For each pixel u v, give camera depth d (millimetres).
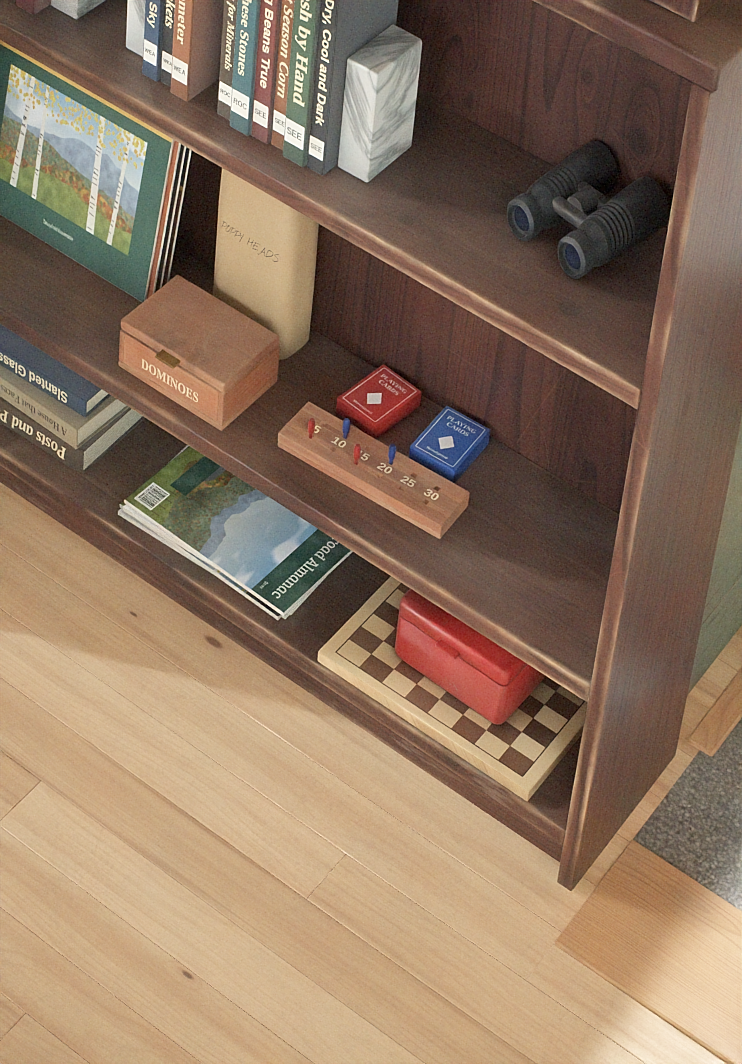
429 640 3071
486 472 3096
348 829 3037
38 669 3168
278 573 3197
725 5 2485
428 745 3056
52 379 3312
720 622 3270
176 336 3114
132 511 3257
